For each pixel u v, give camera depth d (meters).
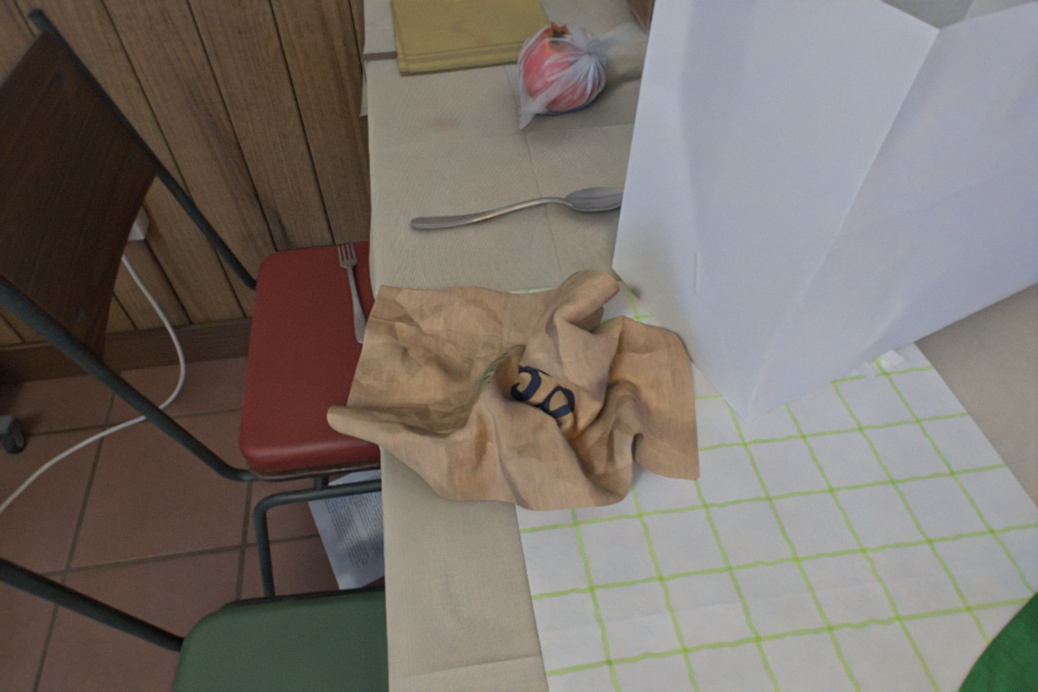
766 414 0.479
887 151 0.309
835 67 0.307
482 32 0.834
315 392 0.850
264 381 0.861
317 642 0.661
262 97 1.044
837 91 0.310
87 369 0.649
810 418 0.477
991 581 0.403
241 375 1.442
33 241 0.630
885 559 0.412
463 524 0.428
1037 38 0.299
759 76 0.349
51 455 1.320
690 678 0.370
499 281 0.565
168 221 1.191
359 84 1.052
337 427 0.442
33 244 0.628
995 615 0.391
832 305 0.406
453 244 0.593
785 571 0.407
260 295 0.958
